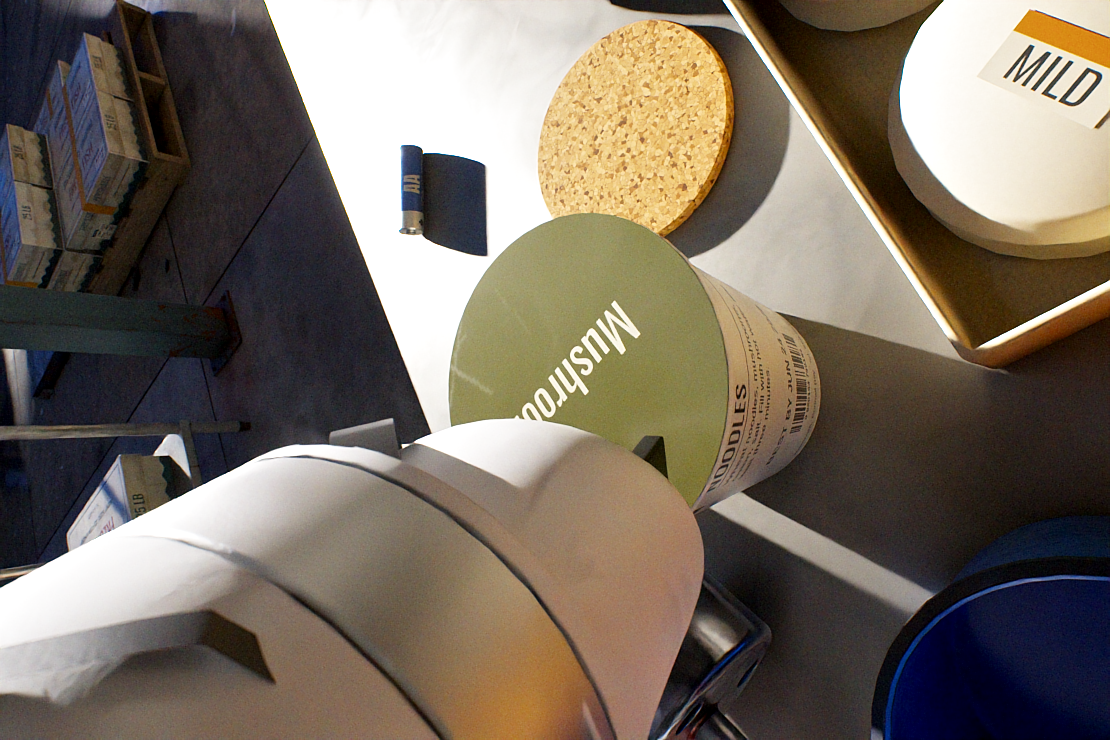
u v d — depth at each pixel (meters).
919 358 0.220
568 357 0.180
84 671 0.050
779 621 0.245
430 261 0.381
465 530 0.076
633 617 0.091
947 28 0.180
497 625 0.069
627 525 0.104
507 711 0.064
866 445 0.229
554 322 0.184
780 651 0.244
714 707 0.219
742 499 0.257
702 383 0.155
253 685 0.053
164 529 0.069
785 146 0.253
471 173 0.363
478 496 0.099
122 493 2.017
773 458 0.208
